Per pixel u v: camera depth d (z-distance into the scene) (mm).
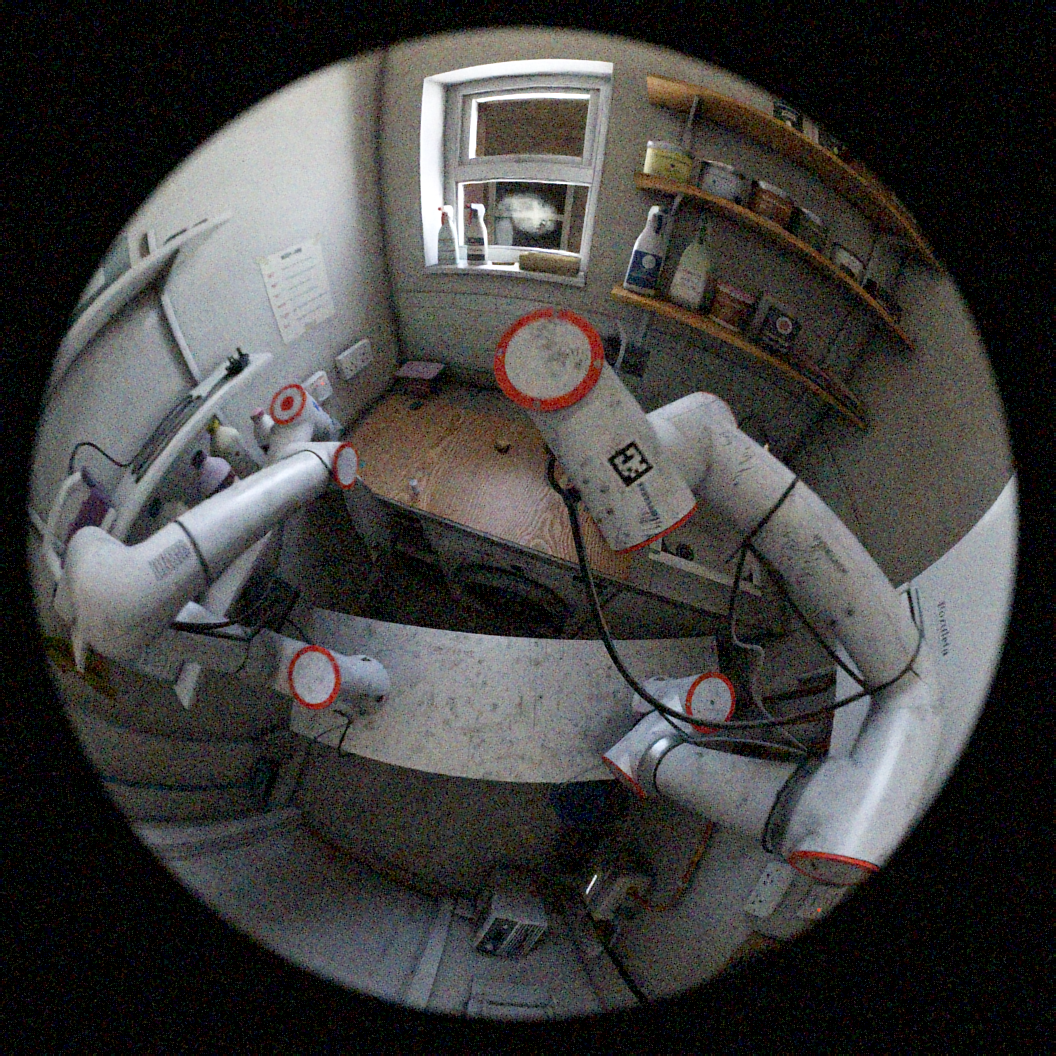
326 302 619
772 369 631
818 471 642
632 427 191
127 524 178
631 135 253
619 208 459
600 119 264
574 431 200
